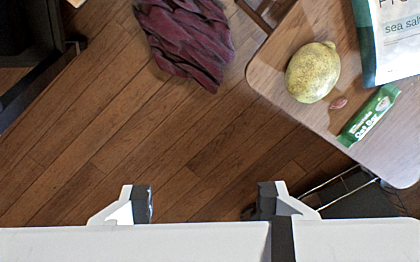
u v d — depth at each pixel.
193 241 0.177
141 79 1.384
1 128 0.779
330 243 0.175
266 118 1.450
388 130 0.741
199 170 1.527
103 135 1.463
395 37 0.628
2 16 0.981
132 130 1.458
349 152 0.757
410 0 0.604
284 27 0.664
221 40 1.288
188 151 1.495
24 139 1.463
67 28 1.313
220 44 1.271
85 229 0.186
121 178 1.534
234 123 1.455
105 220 0.204
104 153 1.491
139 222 0.227
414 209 1.616
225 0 1.289
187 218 1.611
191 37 1.256
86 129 1.452
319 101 0.716
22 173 1.516
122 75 1.378
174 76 1.307
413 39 0.630
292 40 0.673
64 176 1.525
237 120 1.451
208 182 1.548
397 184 0.786
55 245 0.176
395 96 0.704
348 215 1.264
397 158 0.764
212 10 1.212
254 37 1.337
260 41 1.342
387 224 0.185
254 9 1.302
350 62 0.689
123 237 0.180
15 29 1.011
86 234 0.182
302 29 0.666
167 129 1.459
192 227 0.186
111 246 0.175
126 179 1.536
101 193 1.557
